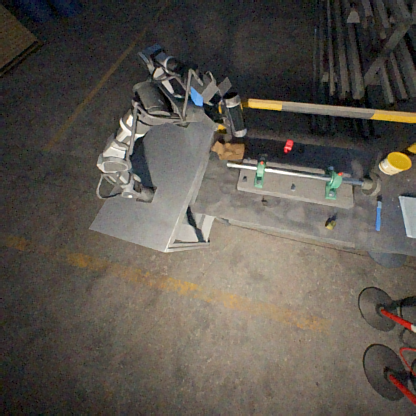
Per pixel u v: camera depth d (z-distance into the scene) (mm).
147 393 1061
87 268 1404
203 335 1166
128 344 1171
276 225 679
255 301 1231
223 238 1437
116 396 1064
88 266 1410
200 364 1103
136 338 1183
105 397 1065
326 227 653
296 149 831
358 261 1298
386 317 1113
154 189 823
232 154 841
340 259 1311
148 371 1105
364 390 1006
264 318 1184
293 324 1160
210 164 826
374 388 994
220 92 481
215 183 779
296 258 1334
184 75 505
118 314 1251
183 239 1324
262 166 655
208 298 1257
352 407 980
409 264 1267
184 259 1385
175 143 945
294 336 1132
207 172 807
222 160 831
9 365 1164
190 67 504
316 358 1079
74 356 1162
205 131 969
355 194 713
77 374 1121
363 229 651
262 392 1030
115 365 1128
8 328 1258
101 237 1509
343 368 1052
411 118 638
